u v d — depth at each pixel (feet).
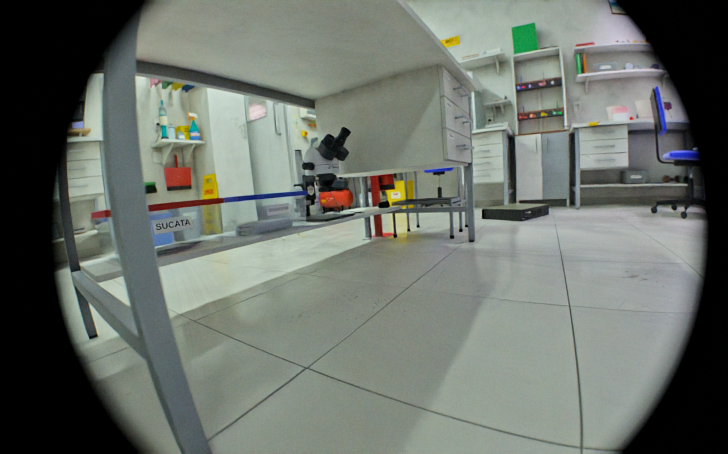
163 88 7.798
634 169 8.477
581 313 2.069
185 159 8.588
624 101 8.255
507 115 10.273
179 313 2.683
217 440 1.165
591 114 8.866
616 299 2.211
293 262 4.473
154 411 1.321
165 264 2.037
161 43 2.186
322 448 1.132
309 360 1.817
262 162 9.724
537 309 2.238
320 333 2.165
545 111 9.058
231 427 1.250
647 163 8.231
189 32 2.132
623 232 4.624
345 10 2.173
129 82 0.787
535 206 7.082
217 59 2.719
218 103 8.388
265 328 2.302
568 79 9.014
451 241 5.114
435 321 2.212
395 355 1.805
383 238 5.926
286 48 2.713
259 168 9.857
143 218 0.857
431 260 3.961
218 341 2.103
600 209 7.748
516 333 1.923
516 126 9.616
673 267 2.696
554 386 1.362
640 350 1.494
